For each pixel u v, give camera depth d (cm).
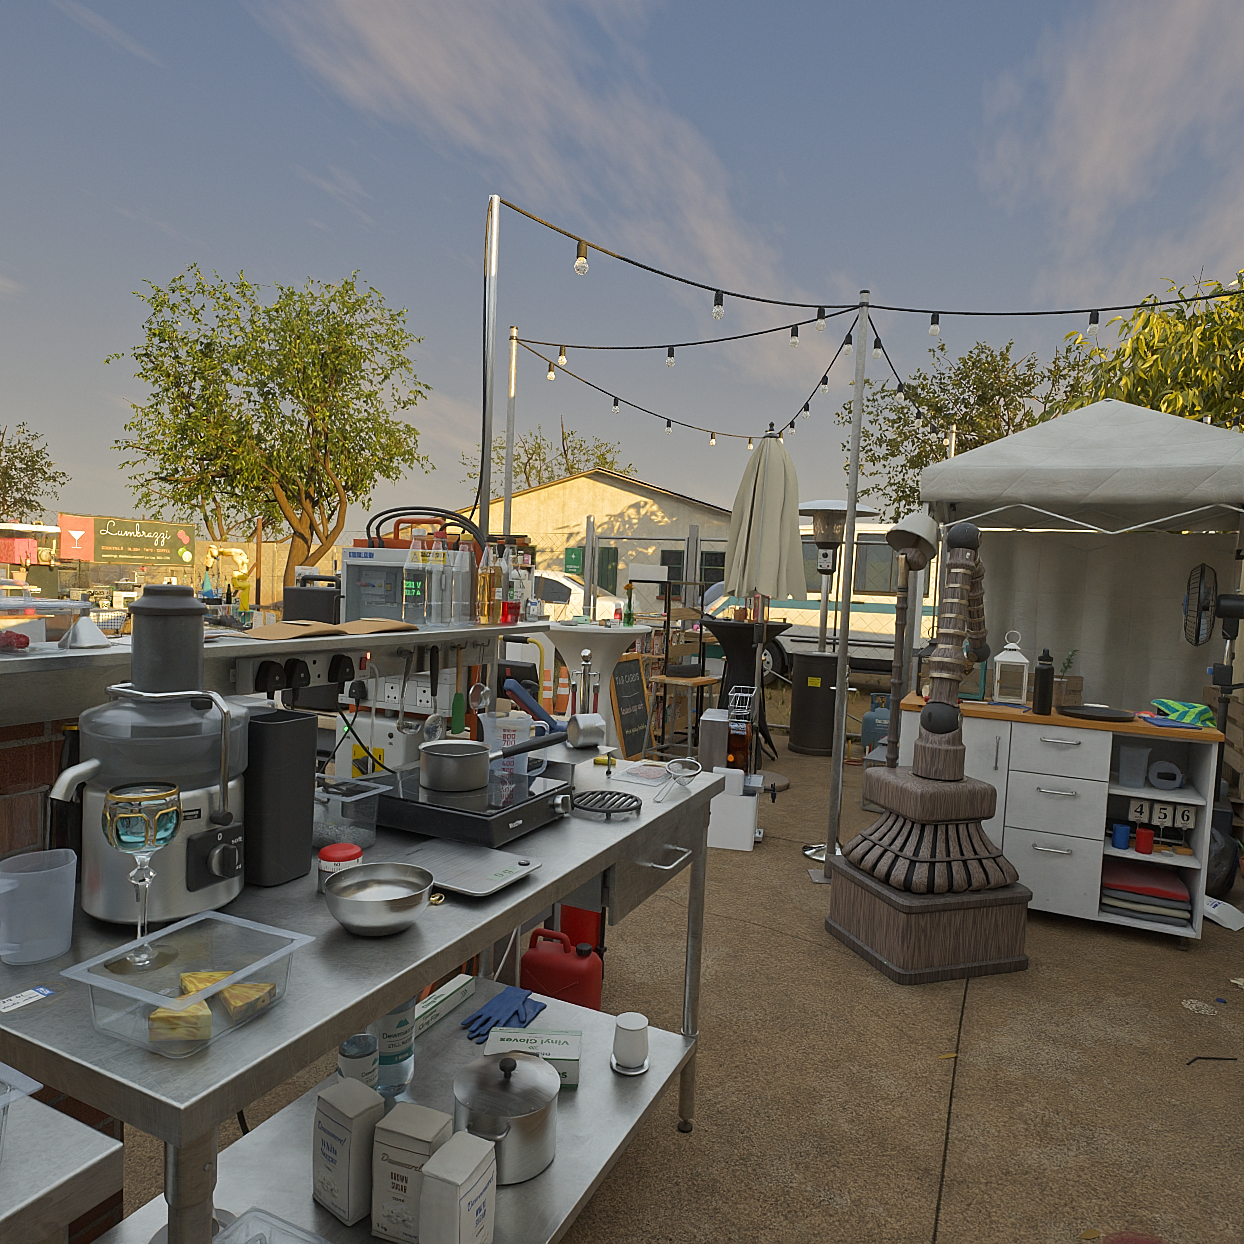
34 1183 63.7
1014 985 297.8
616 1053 193.0
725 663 700.1
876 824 328.9
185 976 92.8
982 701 386.4
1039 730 347.6
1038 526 637.0
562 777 198.5
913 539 341.6
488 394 245.0
